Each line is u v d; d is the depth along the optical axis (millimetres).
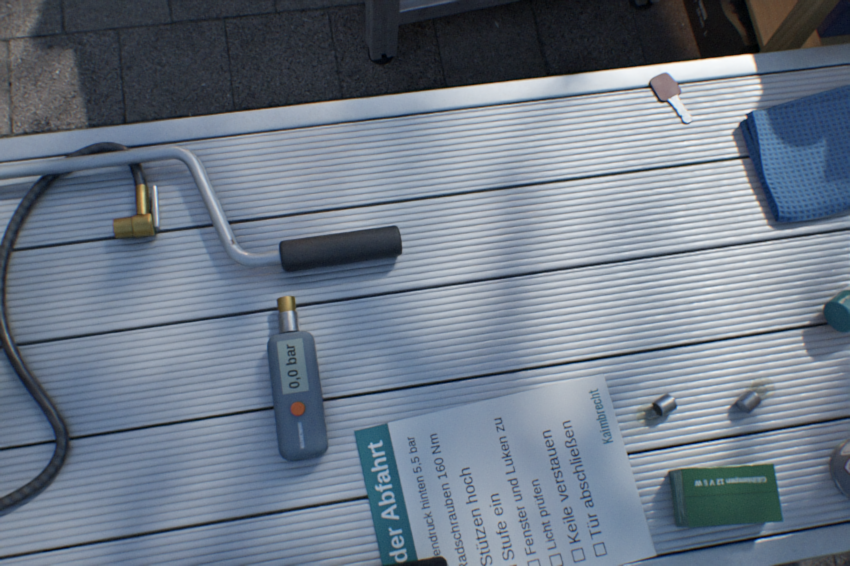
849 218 767
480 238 737
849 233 763
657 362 716
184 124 747
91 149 724
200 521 655
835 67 812
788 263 750
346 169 746
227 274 712
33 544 642
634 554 669
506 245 736
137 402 677
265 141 748
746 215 761
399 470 675
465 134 764
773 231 758
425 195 745
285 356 669
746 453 700
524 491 677
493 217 743
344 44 1344
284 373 665
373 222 734
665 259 743
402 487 671
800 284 746
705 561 672
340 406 687
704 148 777
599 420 697
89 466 660
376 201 740
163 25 1331
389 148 755
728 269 745
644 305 730
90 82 1294
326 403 687
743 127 780
